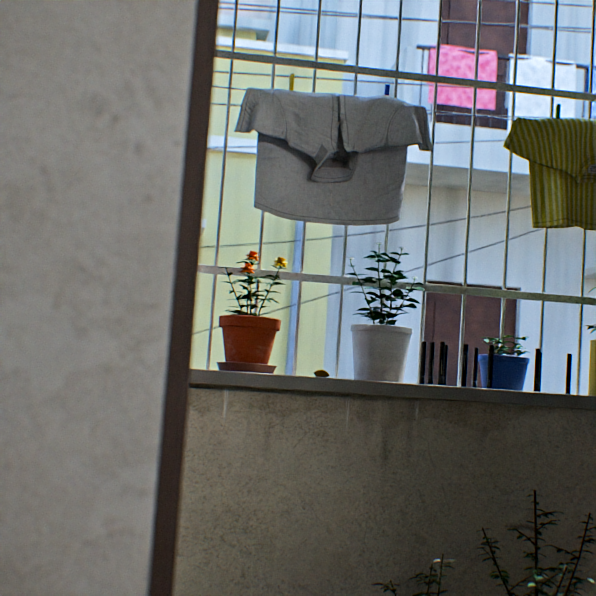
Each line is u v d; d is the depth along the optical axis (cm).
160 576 176.5
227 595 333.0
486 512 349.7
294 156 330.8
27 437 161.5
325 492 341.2
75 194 166.0
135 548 162.7
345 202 331.9
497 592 347.9
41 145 165.8
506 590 335.7
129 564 162.4
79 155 166.7
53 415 162.4
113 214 166.7
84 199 166.2
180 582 331.0
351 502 342.3
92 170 166.8
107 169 167.2
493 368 355.3
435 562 345.3
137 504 163.4
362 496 343.1
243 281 348.3
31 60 166.7
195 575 331.9
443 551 346.0
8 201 164.2
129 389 164.7
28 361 162.5
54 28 167.8
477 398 347.5
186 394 179.9
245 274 359.7
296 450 340.8
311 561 338.5
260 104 325.4
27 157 165.3
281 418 341.0
